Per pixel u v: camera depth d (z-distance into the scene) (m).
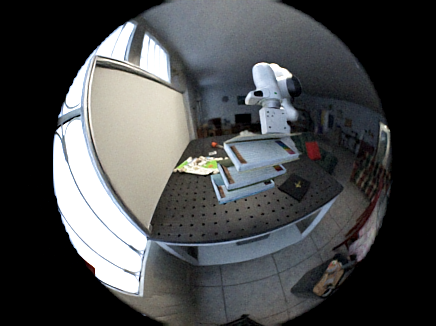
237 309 0.262
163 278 0.324
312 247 0.671
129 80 0.261
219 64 1.604
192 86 2.336
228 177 0.270
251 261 0.782
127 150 0.327
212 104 4.121
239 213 0.425
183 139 1.217
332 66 0.512
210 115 4.338
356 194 0.868
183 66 1.380
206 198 0.525
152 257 0.352
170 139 0.827
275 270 0.614
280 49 0.796
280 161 0.237
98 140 0.167
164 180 0.645
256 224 0.365
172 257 0.568
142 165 0.431
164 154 0.695
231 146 0.265
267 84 0.265
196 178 0.689
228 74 2.332
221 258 0.702
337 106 2.566
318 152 1.463
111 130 0.227
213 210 0.454
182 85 1.659
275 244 0.734
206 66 1.633
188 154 1.077
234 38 0.698
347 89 0.874
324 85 1.636
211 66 1.669
